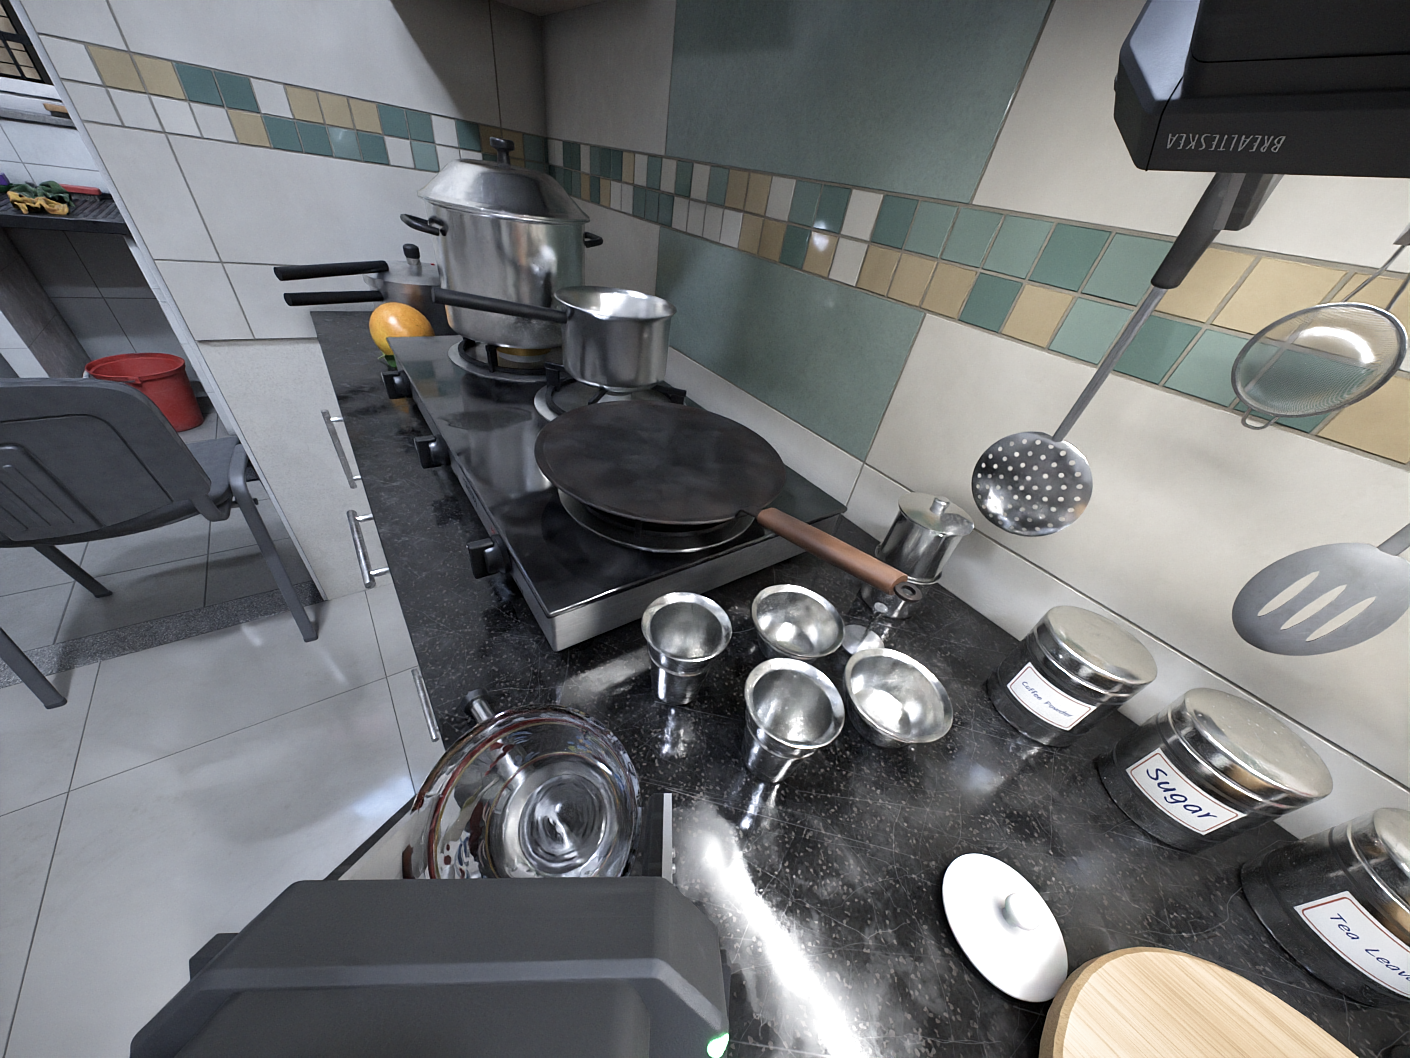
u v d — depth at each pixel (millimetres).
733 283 776
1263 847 399
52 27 717
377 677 1320
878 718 438
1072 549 491
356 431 699
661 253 908
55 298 1926
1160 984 281
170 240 900
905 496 511
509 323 686
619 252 1025
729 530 497
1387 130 102
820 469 736
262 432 1157
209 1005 89
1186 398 394
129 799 1014
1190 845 379
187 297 954
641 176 892
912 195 521
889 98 512
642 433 544
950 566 606
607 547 450
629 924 104
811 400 713
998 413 511
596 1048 83
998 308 484
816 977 288
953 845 362
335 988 91
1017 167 441
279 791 1068
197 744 1118
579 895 111
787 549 560
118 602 1381
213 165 878
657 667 389
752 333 773
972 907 317
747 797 367
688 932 110
